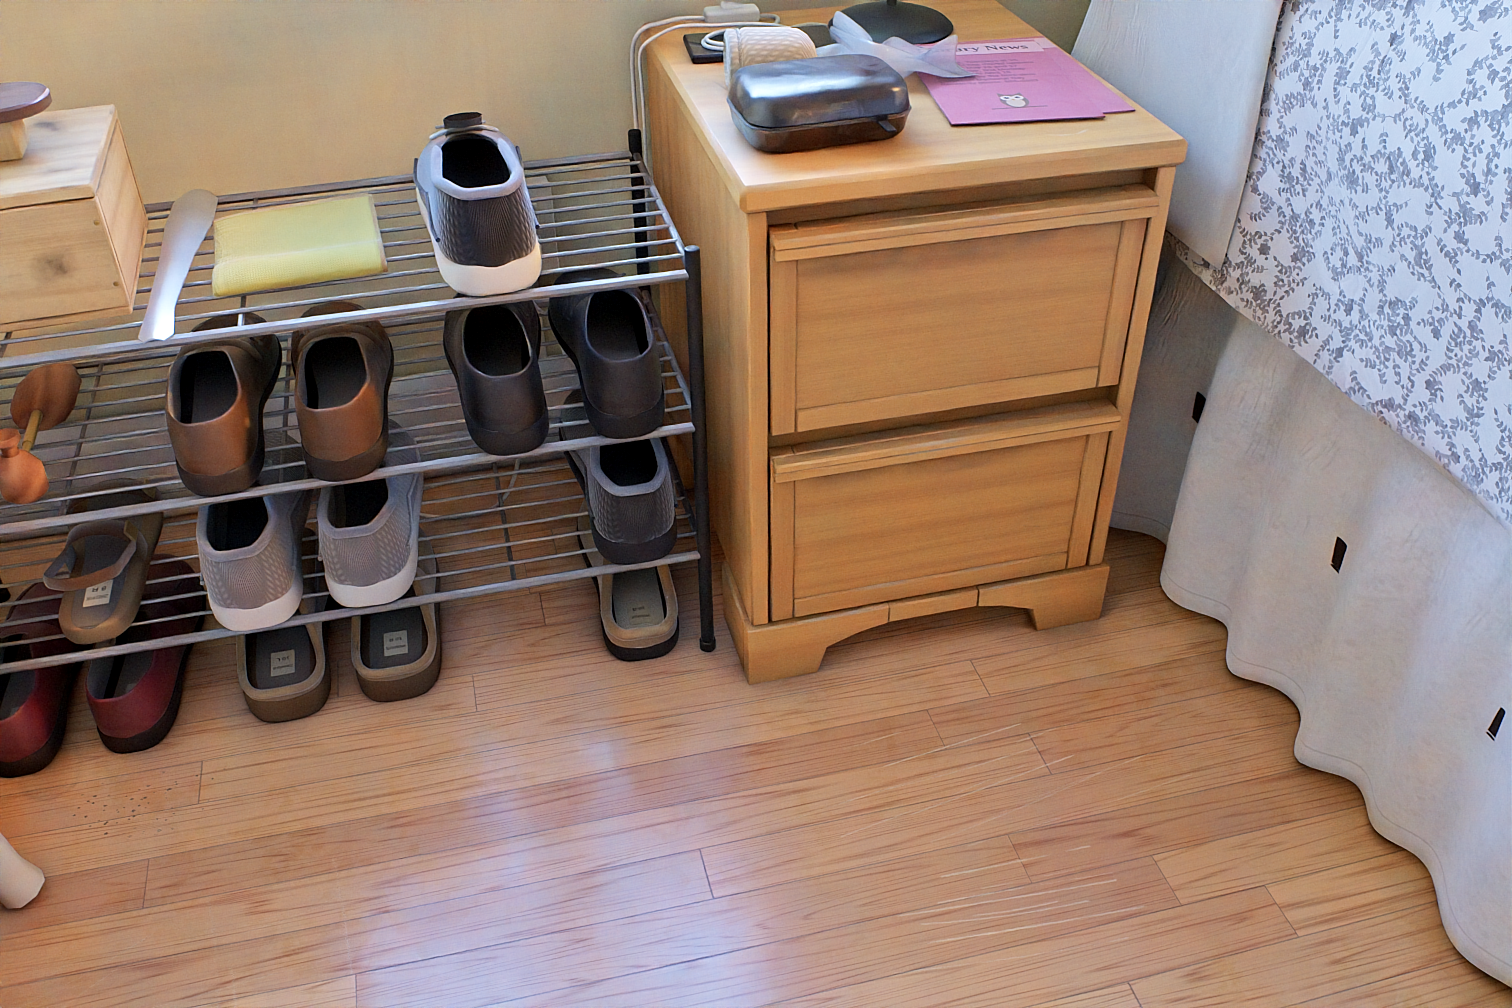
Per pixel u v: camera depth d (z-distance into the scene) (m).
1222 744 1.314
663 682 1.392
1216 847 1.212
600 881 1.189
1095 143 1.128
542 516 1.622
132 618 1.264
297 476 1.383
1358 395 1.069
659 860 1.208
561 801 1.264
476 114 1.156
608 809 1.256
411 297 1.566
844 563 1.331
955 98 1.205
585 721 1.347
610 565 1.334
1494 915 1.055
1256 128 1.145
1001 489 1.326
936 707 1.359
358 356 1.341
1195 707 1.355
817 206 1.111
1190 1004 1.084
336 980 1.108
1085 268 1.195
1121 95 1.222
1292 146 1.104
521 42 1.426
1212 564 1.410
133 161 1.395
